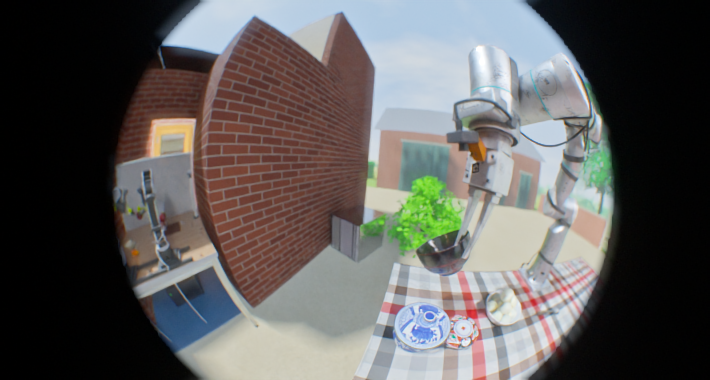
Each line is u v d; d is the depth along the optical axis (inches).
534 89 2.72
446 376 3.34
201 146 22.37
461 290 15.07
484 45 3.77
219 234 24.48
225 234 26.36
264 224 40.41
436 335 6.61
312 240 68.50
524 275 12.06
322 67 50.26
